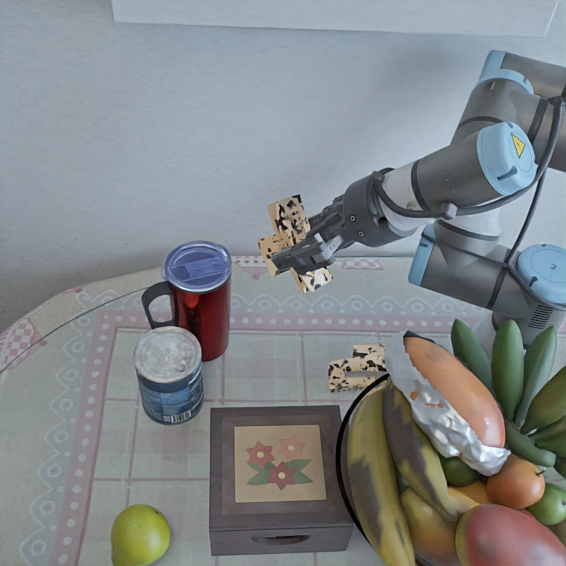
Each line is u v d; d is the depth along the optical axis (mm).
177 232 1160
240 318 1071
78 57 908
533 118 647
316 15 796
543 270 878
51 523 848
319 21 802
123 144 1018
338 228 717
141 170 1056
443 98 967
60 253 1194
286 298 1102
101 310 1068
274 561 832
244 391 985
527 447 764
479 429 720
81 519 853
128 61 914
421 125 1002
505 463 749
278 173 1066
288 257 739
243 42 896
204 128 998
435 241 909
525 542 650
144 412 955
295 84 945
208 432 940
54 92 948
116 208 1116
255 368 1012
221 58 913
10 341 1018
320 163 1052
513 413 774
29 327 1038
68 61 912
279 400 978
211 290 878
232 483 793
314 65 923
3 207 1109
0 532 838
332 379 965
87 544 834
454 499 712
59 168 1050
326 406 866
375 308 1097
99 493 876
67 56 906
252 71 929
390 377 830
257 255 1208
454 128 1007
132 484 886
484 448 715
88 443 921
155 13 790
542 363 791
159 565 822
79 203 1106
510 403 769
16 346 1013
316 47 903
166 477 895
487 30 814
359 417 790
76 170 1054
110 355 1014
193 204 1112
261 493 787
